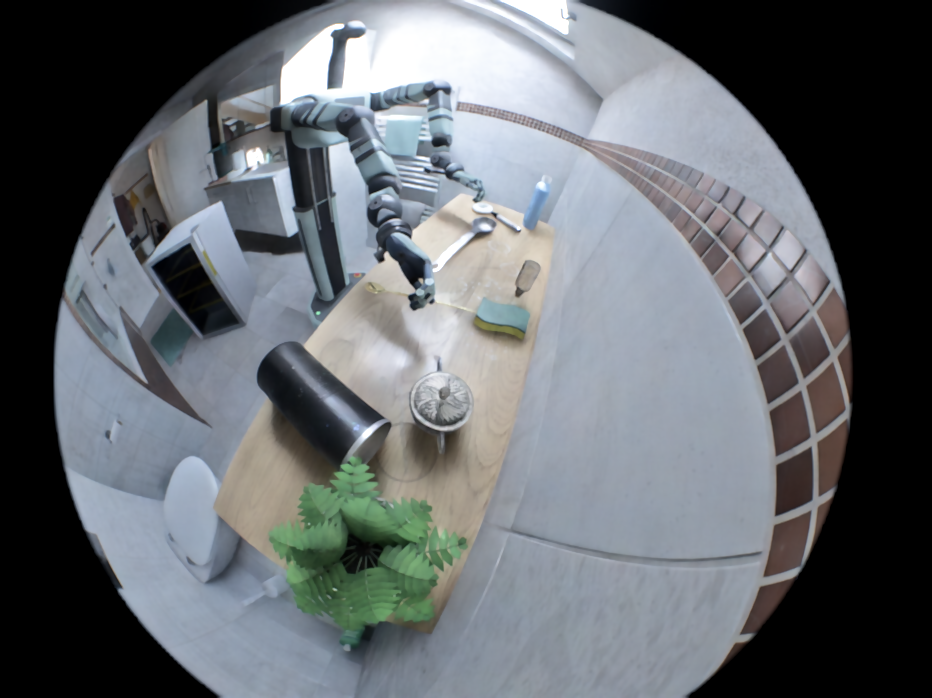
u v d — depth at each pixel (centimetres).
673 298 12.1
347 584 16.3
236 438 103.0
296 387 27.8
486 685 7.7
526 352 49.0
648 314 15.0
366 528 17.8
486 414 41.3
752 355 5.2
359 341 43.8
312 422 26.7
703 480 6.3
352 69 46.8
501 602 15.7
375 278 52.2
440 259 57.6
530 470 26.4
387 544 19.9
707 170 6.8
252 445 31.3
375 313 47.4
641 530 8.4
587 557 10.9
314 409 27.0
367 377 40.8
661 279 13.9
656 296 14.3
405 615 15.3
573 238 47.9
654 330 13.8
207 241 77.0
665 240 13.6
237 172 99.6
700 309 9.3
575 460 18.4
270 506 27.8
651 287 15.2
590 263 32.1
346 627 13.1
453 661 13.6
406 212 142.8
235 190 105.8
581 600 8.8
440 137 50.0
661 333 12.9
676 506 7.1
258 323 139.1
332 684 26.2
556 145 82.1
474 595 20.9
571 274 41.0
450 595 26.6
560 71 40.5
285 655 30.1
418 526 19.6
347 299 48.1
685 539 5.6
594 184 40.5
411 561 17.6
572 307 34.7
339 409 27.7
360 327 45.3
